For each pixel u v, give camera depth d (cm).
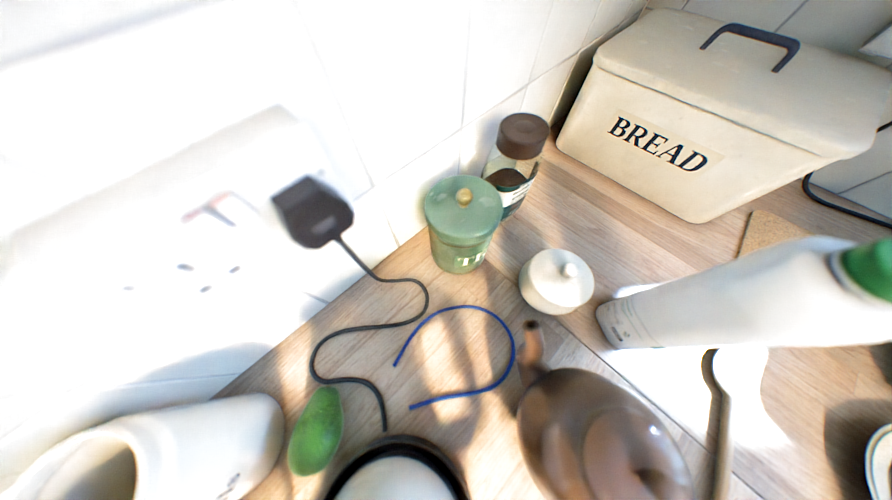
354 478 22.1
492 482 25.4
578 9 29.3
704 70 30.9
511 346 31.3
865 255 13.1
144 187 11.1
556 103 45.1
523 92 33.5
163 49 9.9
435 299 34.8
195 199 11.5
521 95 33.7
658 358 30.4
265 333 28.6
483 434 27.3
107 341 16.2
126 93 10.0
